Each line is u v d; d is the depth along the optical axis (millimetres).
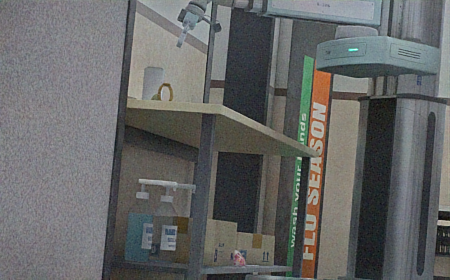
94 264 2325
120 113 2382
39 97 2073
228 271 3552
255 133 3639
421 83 3996
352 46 3851
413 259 3934
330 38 5430
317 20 3959
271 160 5844
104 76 2315
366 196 4058
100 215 2337
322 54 3994
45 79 2090
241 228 5661
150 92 3742
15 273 2031
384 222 3970
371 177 4049
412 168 3943
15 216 2019
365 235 4040
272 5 3898
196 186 3148
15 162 2008
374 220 4012
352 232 4098
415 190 3943
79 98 2219
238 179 5688
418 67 3853
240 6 3929
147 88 3747
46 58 2088
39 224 2102
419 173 3952
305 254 5292
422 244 3958
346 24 3976
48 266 2144
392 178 3964
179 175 4482
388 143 3998
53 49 2111
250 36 5738
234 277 5648
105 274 2362
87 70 2243
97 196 2319
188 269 3133
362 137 4110
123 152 3882
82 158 2246
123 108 2394
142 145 3896
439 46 4048
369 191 4049
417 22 3885
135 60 3932
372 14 3956
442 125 4019
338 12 3935
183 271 3134
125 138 3737
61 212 2179
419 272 3949
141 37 3973
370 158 4064
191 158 4433
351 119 5757
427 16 4014
